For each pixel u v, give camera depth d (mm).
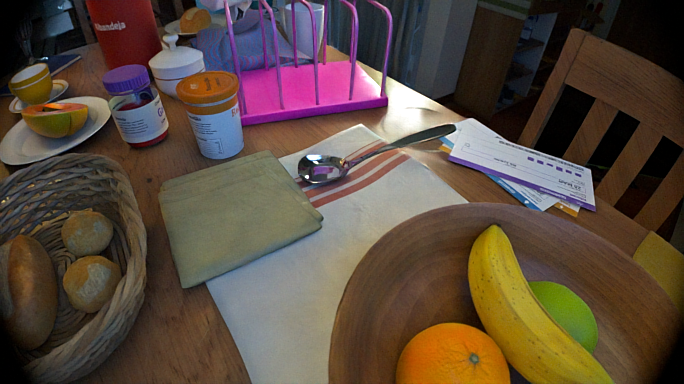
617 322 235
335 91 546
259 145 452
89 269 242
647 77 440
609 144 1574
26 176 296
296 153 439
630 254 331
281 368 239
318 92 497
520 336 184
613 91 492
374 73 652
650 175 1626
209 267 289
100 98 506
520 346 182
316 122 503
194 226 327
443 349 180
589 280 256
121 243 318
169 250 315
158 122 430
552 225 266
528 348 177
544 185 408
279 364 241
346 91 548
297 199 366
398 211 367
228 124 397
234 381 231
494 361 175
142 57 552
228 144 414
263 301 279
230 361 242
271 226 331
